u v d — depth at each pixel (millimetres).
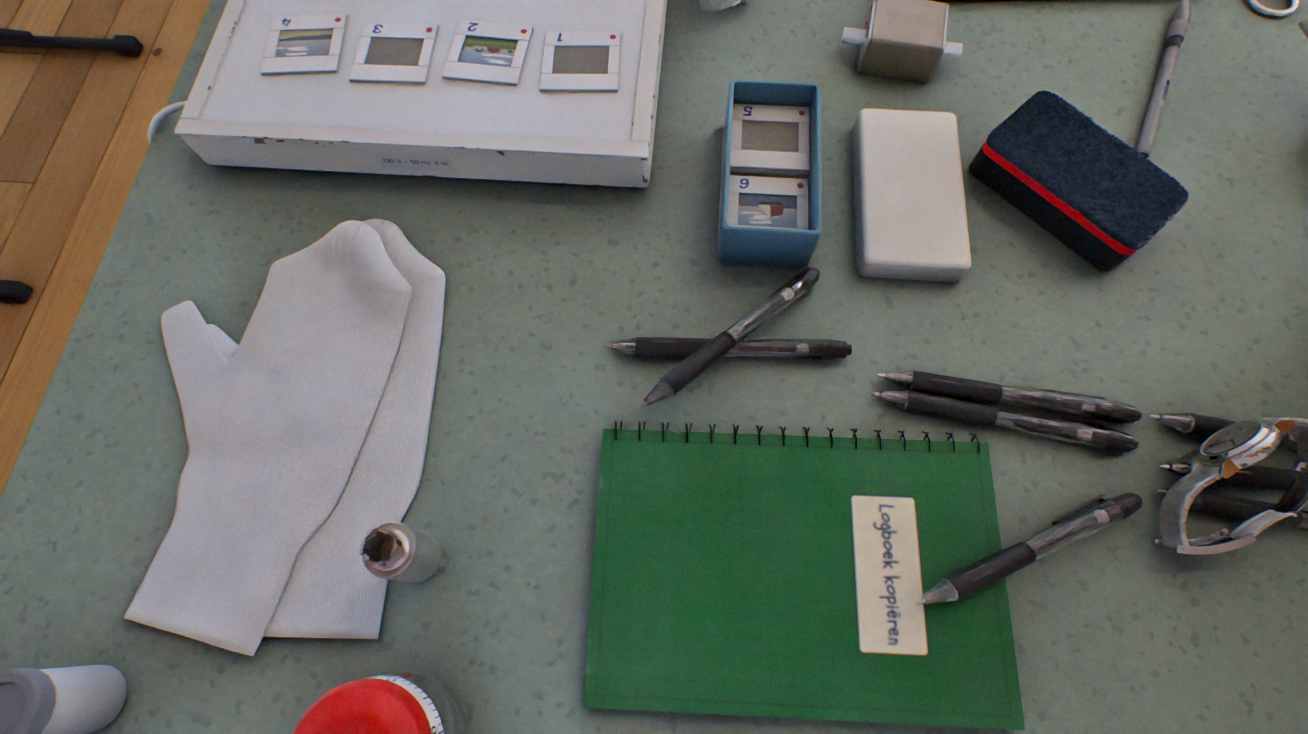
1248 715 319
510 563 352
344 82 426
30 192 1349
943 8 444
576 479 367
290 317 395
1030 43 470
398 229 418
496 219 428
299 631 336
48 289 1267
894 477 352
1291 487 338
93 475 373
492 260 417
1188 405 374
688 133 449
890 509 346
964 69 463
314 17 444
